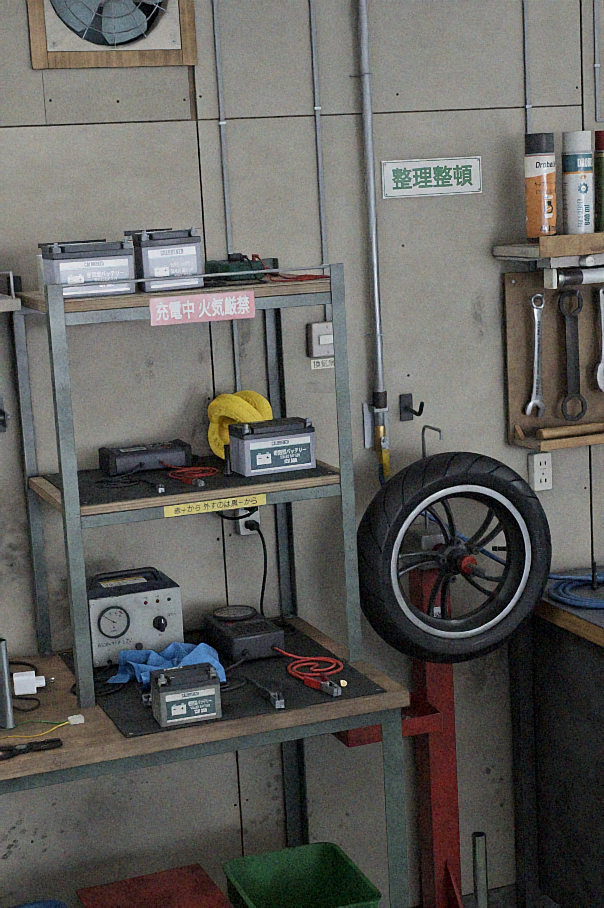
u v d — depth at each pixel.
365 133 3.304
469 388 3.517
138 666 2.965
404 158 3.383
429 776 3.482
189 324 3.261
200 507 2.911
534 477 3.577
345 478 3.006
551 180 3.352
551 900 3.782
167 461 3.128
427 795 3.503
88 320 2.786
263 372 3.335
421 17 3.351
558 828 3.586
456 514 3.549
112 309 2.799
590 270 3.393
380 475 3.437
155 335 3.238
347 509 3.017
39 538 3.198
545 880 3.676
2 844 3.271
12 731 2.775
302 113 3.285
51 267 2.811
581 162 3.365
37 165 3.103
